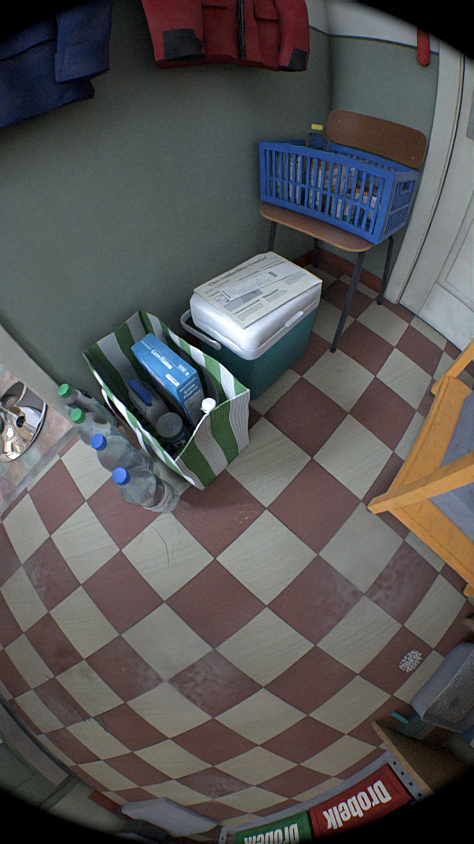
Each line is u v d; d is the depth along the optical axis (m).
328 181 0.468
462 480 0.303
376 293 1.058
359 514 0.682
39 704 0.405
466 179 0.356
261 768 0.291
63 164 0.283
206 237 0.678
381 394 0.836
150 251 0.591
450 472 0.327
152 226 0.539
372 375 0.872
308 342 0.957
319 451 0.779
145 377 0.871
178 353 0.745
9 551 0.707
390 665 0.442
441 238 0.621
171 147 0.392
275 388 0.886
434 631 0.458
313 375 0.894
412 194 0.466
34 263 0.396
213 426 0.569
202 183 0.525
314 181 0.495
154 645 0.567
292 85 0.341
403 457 0.733
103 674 0.511
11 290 0.393
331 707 0.407
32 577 0.665
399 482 0.578
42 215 0.336
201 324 0.698
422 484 0.412
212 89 0.292
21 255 0.362
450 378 0.669
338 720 0.372
